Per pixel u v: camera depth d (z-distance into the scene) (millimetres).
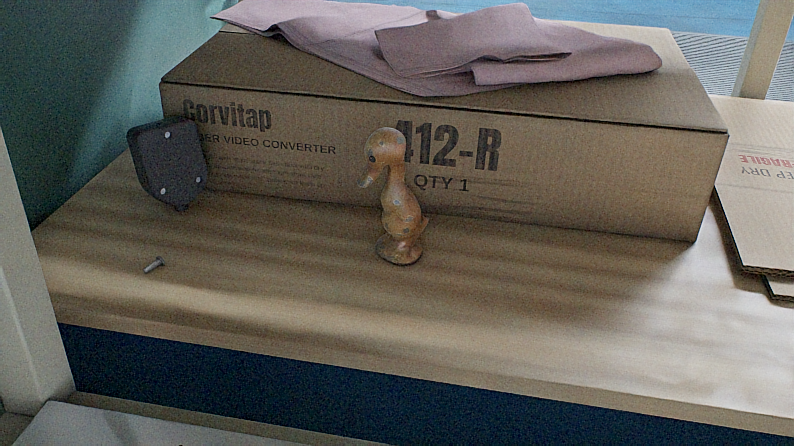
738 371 536
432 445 681
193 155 687
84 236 665
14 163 659
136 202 720
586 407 729
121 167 783
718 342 564
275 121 690
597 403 523
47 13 678
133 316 569
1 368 517
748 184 759
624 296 611
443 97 665
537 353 547
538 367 533
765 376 533
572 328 573
